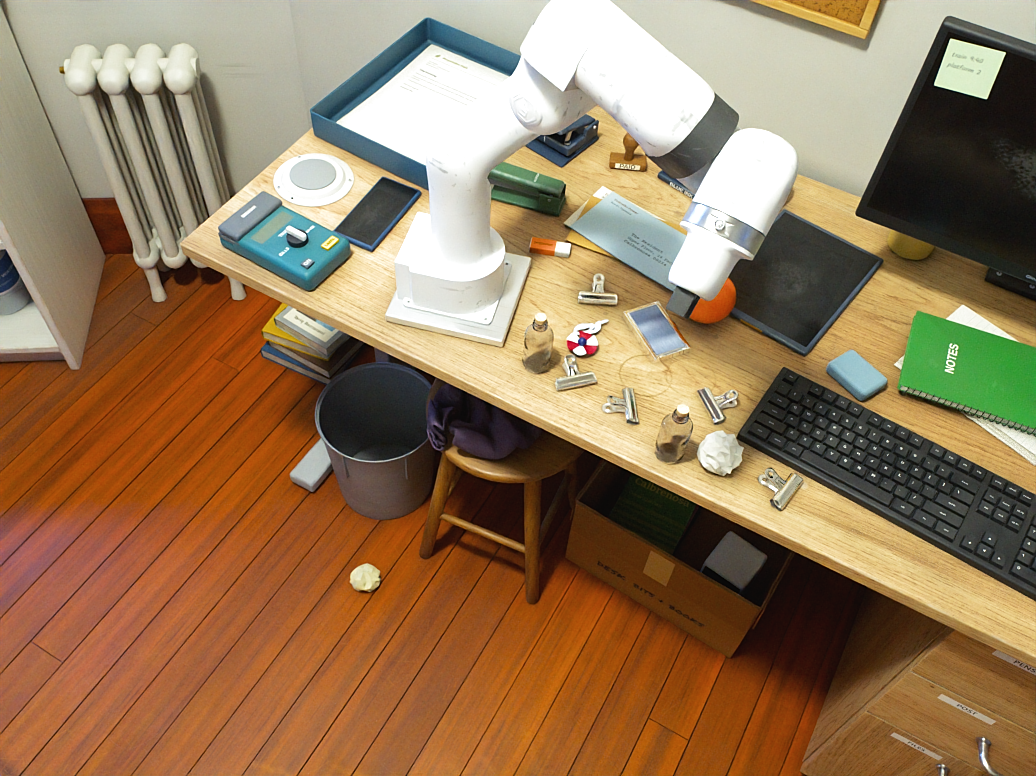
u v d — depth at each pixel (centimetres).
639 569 180.6
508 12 166.3
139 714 173.8
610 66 88.9
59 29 191.0
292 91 207.7
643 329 134.9
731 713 180.2
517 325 135.4
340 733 173.8
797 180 157.1
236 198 147.2
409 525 199.3
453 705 177.9
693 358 133.6
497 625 187.5
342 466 183.1
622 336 135.3
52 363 218.8
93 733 171.3
